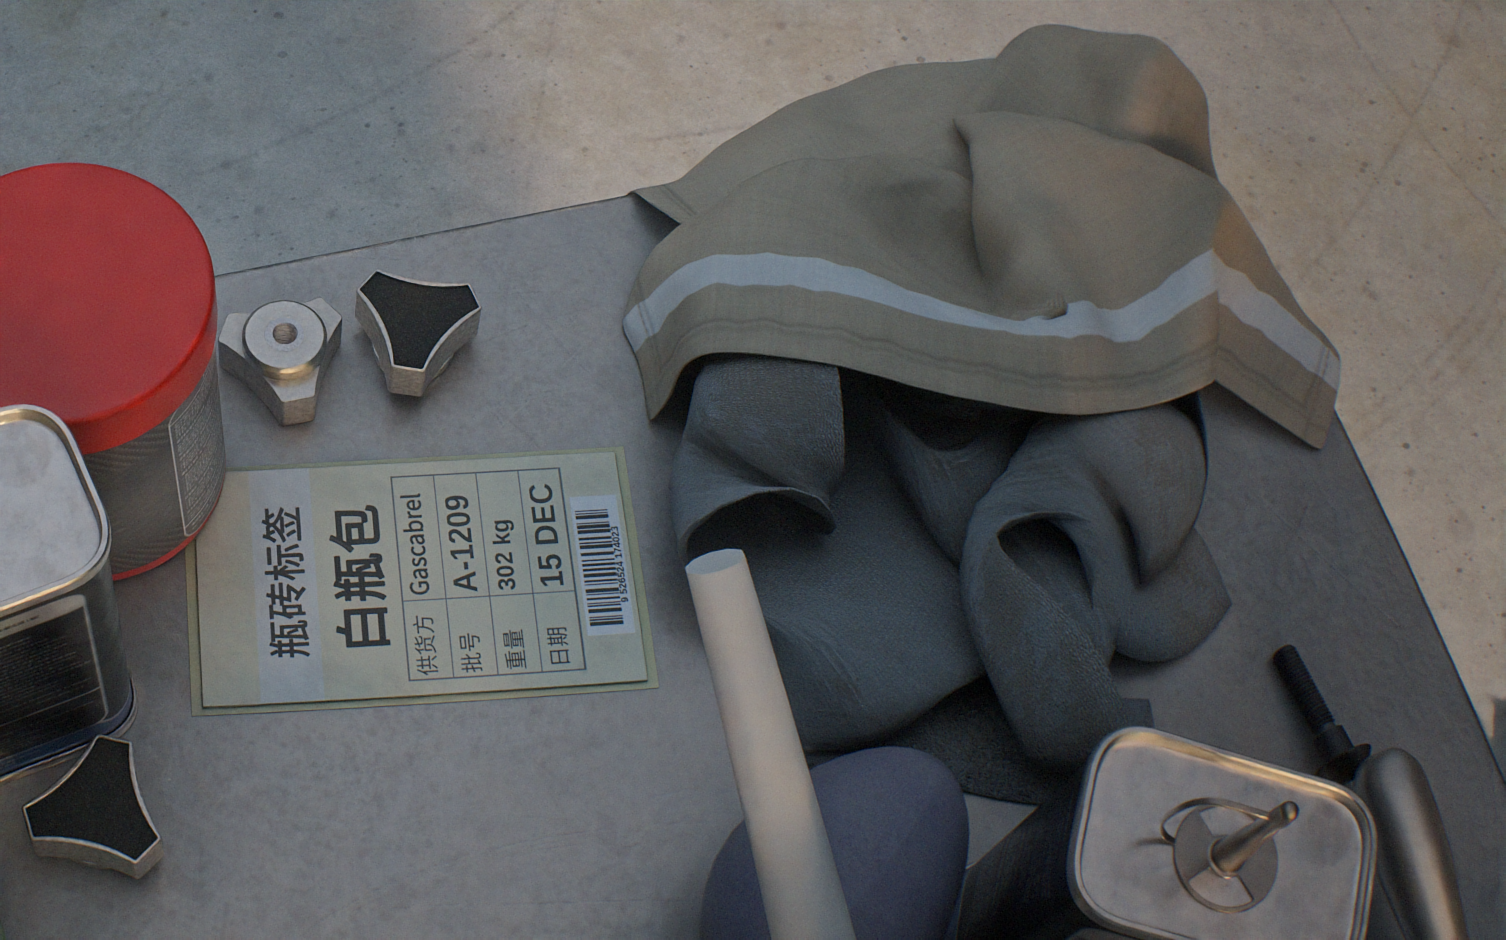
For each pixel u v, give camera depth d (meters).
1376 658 0.529
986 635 0.510
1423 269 1.591
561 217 0.612
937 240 0.597
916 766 0.464
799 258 0.553
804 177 0.586
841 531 0.551
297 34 1.724
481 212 1.626
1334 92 1.693
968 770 0.515
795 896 0.380
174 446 0.502
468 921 0.499
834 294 0.542
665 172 1.646
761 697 0.374
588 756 0.522
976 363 0.530
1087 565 0.516
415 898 0.503
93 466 0.489
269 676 0.534
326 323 0.575
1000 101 0.618
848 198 0.585
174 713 0.530
